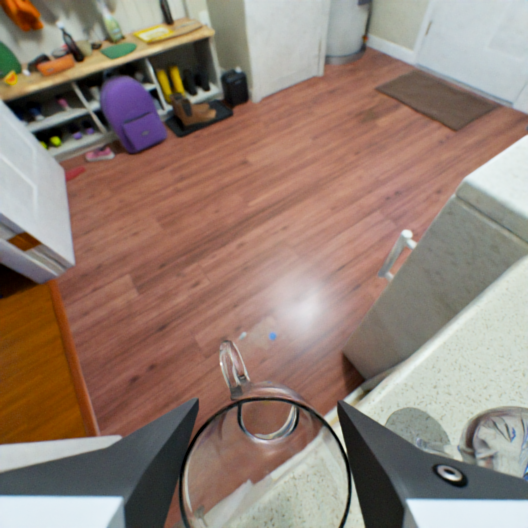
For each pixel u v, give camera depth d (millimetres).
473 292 387
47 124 1684
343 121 1968
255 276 1313
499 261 330
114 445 80
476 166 1649
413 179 1616
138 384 1076
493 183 304
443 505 59
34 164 1465
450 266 397
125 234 1495
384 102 2076
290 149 1825
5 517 54
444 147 1759
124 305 1264
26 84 1512
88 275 1363
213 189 1653
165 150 1886
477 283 374
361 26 2287
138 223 1534
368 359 876
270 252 1384
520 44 1774
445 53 2141
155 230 1500
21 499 58
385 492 71
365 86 2217
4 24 1530
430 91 2117
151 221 1537
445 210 356
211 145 1891
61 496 61
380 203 1527
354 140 1843
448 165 1666
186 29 1837
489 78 1996
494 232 317
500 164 320
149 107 1752
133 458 74
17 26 1561
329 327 1162
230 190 1641
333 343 1125
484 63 1974
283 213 1522
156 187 1687
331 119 1989
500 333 222
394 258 678
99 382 1087
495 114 1924
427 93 2104
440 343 220
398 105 2045
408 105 2021
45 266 1296
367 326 749
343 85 2242
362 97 2129
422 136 1831
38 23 1549
